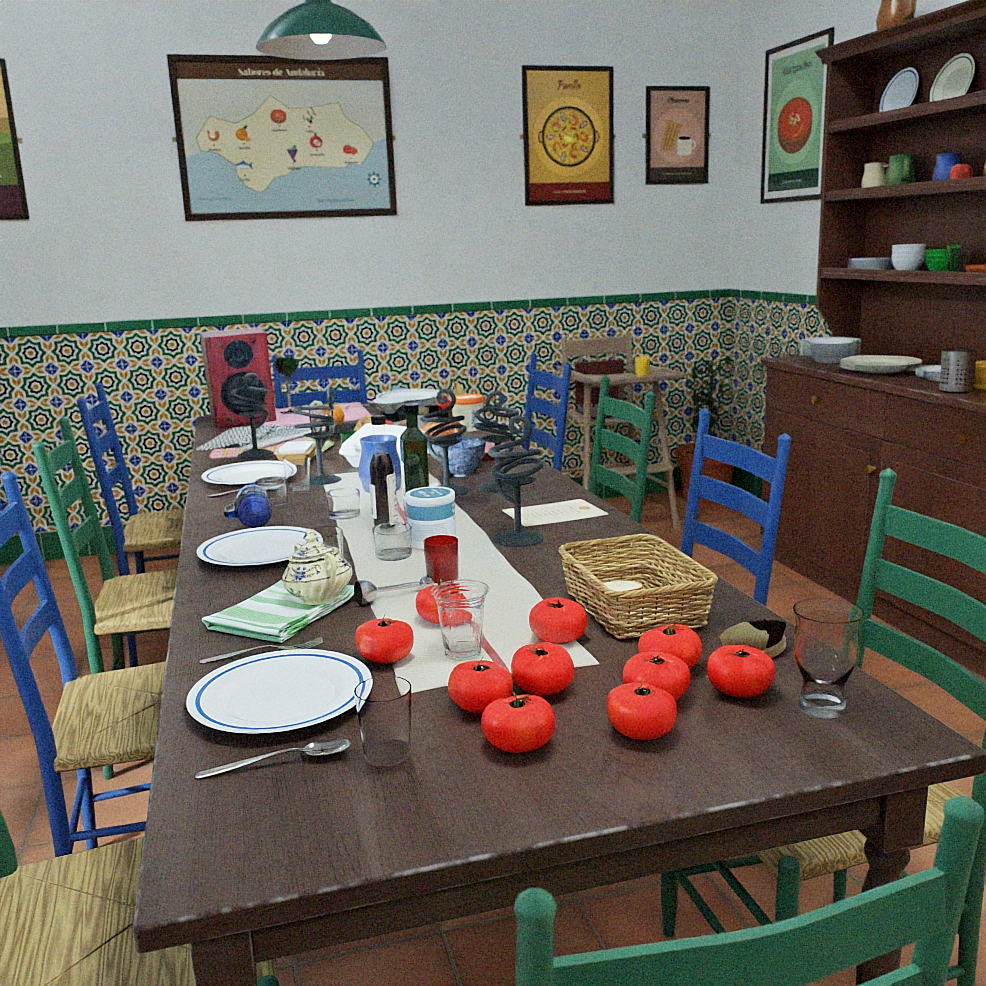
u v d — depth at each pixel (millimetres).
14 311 4176
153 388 4399
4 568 4357
